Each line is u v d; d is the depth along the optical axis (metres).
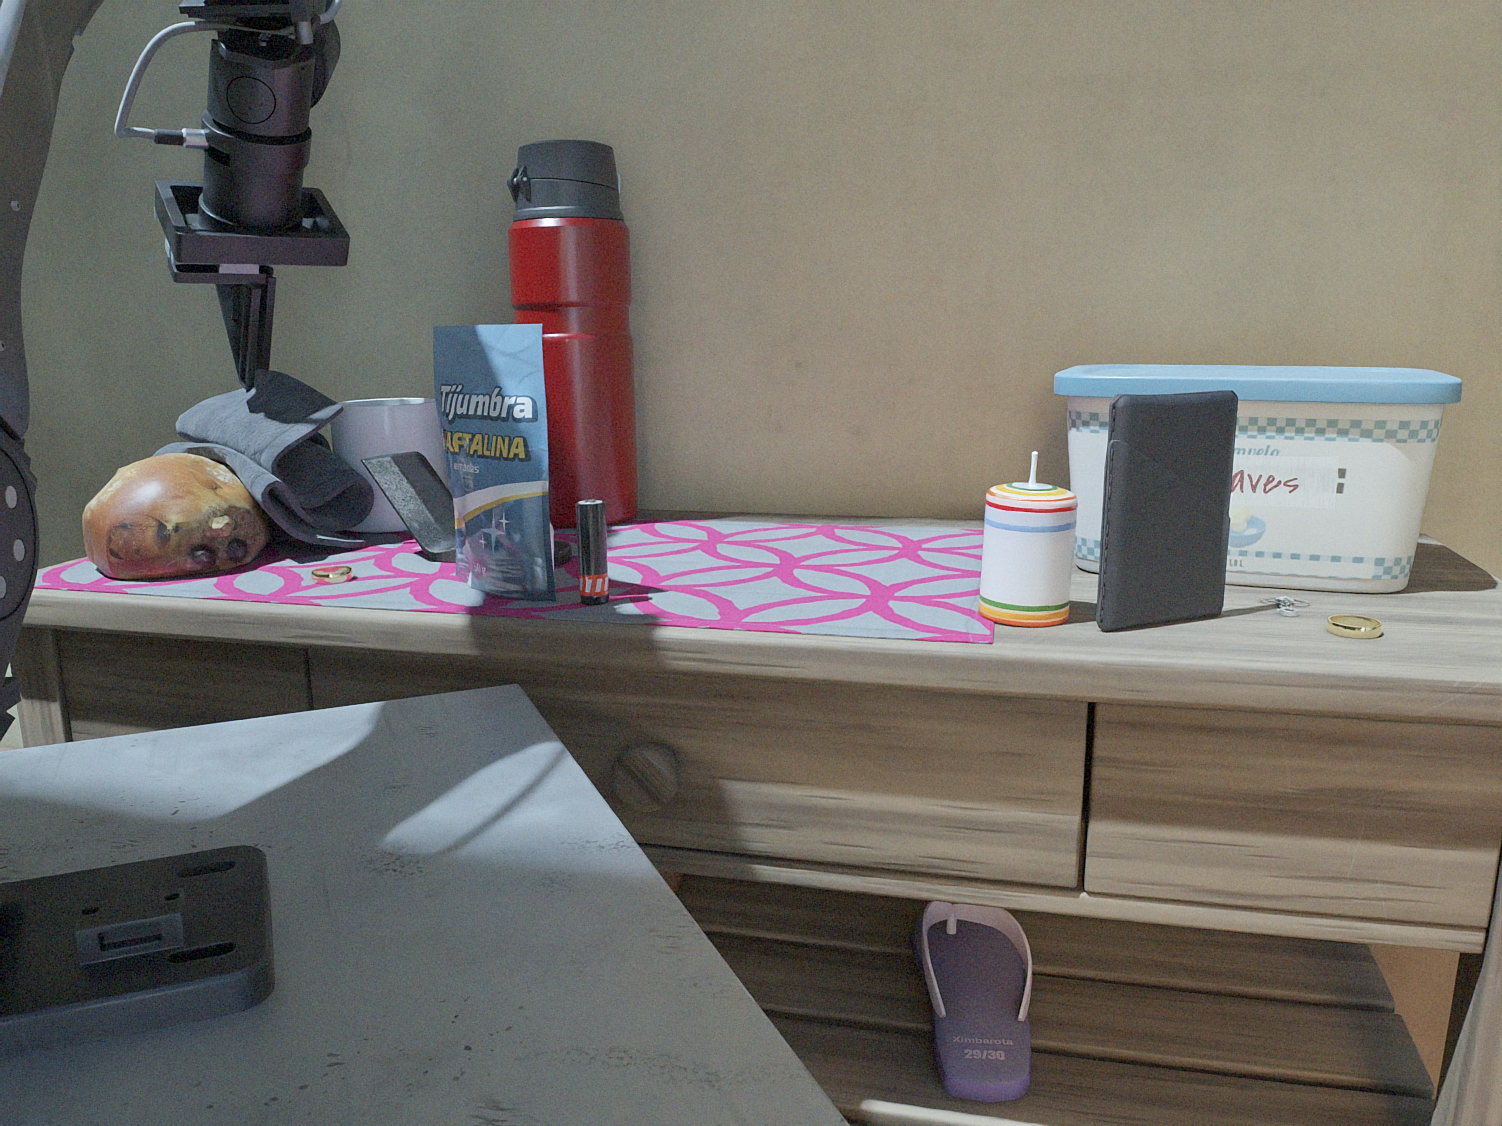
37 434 0.977
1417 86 0.657
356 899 0.321
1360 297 0.690
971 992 0.663
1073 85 0.707
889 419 0.782
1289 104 0.677
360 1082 0.242
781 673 0.491
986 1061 0.600
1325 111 0.673
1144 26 0.689
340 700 0.574
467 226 0.832
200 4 0.592
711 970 0.284
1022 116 0.719
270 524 0.722
